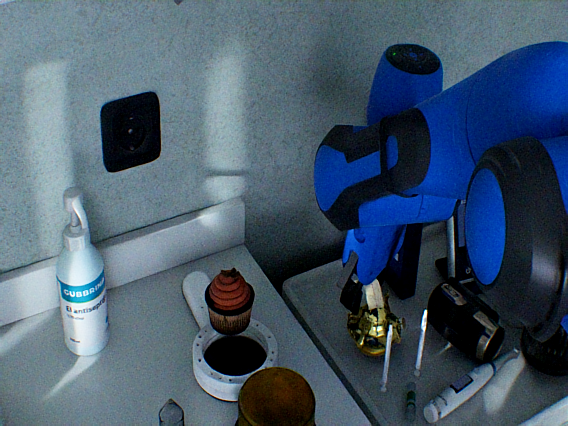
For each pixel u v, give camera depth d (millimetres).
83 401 1024
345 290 1161
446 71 1370
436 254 1402
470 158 724
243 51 1156
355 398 1148
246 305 1070
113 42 1049
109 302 1165
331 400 1047
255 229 1303
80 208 986
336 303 1300
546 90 624
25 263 1116
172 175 1183
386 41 1278
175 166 1179
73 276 1025
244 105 1195
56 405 1015
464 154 731
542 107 625
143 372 1068
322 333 1221
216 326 1084
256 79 1187
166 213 1205
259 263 1337
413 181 785
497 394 1164
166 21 1075
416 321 1276
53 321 1129
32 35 986
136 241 1173
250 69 1174
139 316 1147
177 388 1050
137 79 1090
